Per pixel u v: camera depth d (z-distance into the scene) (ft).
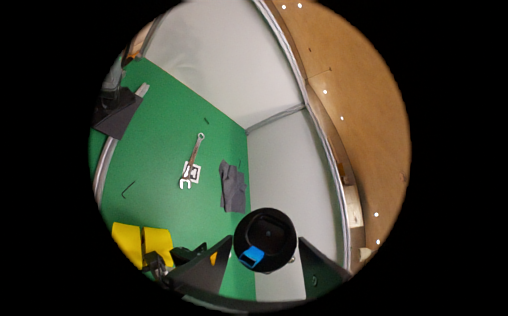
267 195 2.187
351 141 7.180
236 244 0.289
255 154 2.734
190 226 1.165
